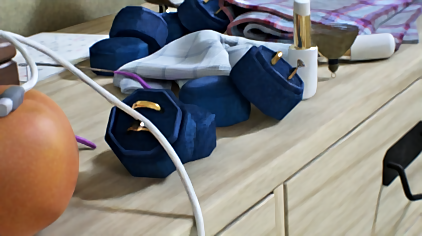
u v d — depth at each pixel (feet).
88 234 1.447
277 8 2.686
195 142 1.746
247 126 1.951
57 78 2.478
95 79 2.441
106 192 1.622
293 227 1.842
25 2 3.063
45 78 2.484
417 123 2.497
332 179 1.999
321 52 2.260
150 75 2.280
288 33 2.616
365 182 2.191
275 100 1.910
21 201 1.329
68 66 1.704
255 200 1.672
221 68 2.185
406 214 2.523
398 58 2.464
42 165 1.335
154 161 1.607
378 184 2.279
